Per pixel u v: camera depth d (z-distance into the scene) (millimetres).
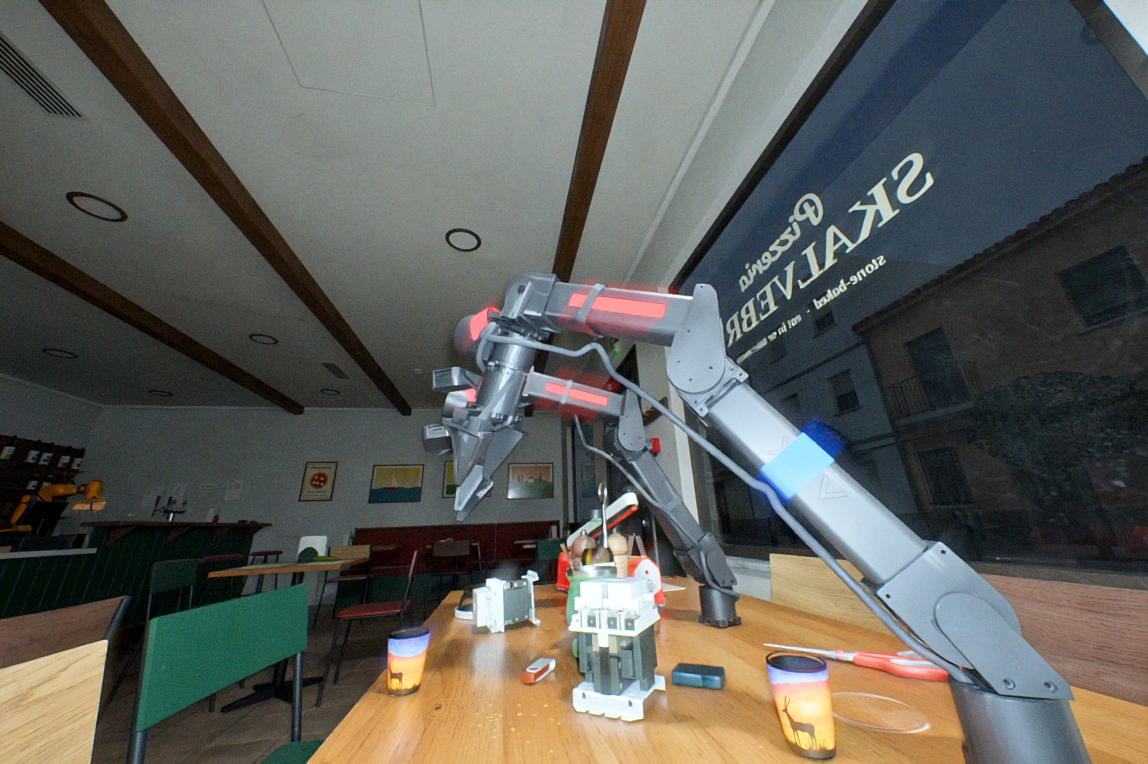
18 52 1691
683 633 667
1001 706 262
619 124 2112
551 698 438
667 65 1848
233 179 2289
